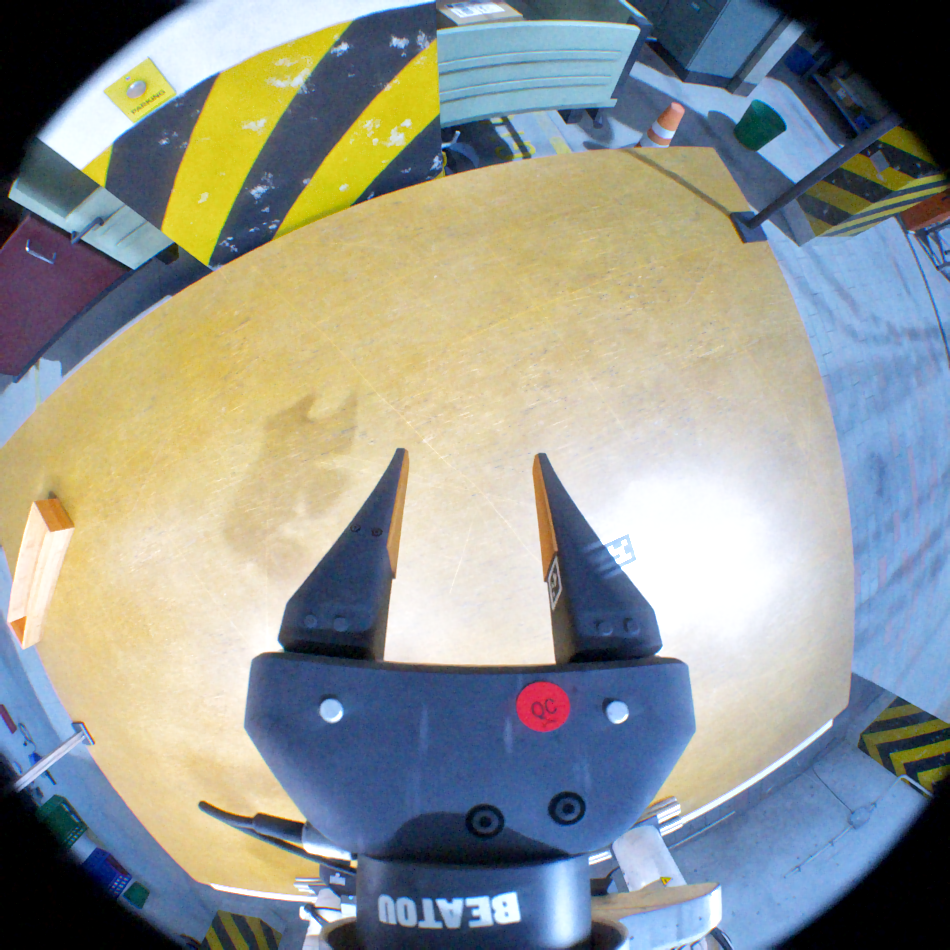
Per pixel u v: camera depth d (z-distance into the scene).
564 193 0.528
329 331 0.524
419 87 0.373
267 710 0.082
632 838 0.515
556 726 0.084
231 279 0.513
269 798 0.547
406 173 0.564
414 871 0.055
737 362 0.548
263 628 0.535
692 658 0.564
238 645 0.535
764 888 0.972
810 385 0.556
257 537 0.530
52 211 0.419
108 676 0.526
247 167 0.400
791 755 0.594
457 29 0.491
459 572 0.543
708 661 0.566
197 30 0.147
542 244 0.530
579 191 0.528
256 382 0.522
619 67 0.655
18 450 0.498
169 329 0.511
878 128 0.178
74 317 0.901
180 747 0.537
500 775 0.076
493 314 0.532
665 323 0.541
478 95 0.722
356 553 0.128
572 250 0.532
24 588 0.477
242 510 0.528
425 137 0.485
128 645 0.526
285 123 0.354
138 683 0.529
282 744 0.076
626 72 0.696
